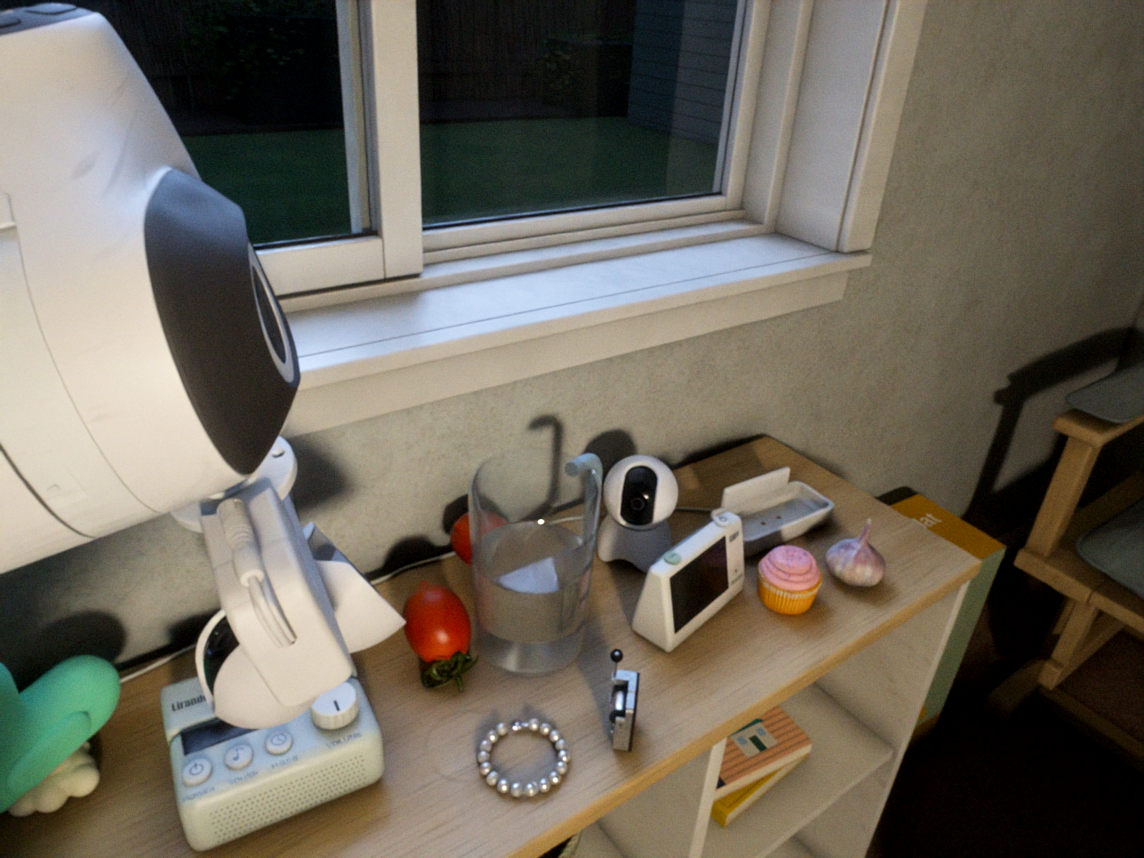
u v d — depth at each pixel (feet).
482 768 1.948
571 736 2.083
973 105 3.580
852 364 3.885
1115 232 5.150
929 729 4.794
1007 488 5.946
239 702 1.395
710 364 3.235
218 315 0.709
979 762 4.704
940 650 3.044
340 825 1.820
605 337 2.770
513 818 1.866
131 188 0.740
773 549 2.575
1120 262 5.418
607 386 2.934
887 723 3.311
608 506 2.643
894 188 3.484
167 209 0.736
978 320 4.499
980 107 3.620
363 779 1.859
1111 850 4.253
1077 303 5.265
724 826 2.938
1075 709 4.940
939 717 4.989
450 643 2.162
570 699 2.192
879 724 3.348
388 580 2.572
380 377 2.305
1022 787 4.568
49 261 0.656
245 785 1.698
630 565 2.719
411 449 2.527
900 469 4.699
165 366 0.669
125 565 2.121
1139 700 5.214
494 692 2.193
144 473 0.703
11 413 0.635
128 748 1.959
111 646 2.194
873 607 2.604
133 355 0.658
